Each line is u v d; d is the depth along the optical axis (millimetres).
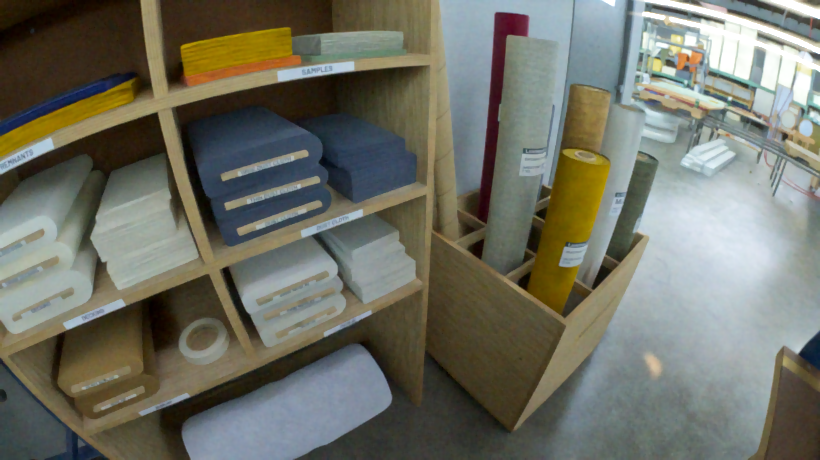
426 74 573
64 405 387
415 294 885
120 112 308
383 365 1319
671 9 13310
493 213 890
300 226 563
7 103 358
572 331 799
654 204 2562
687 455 854
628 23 1724
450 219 999
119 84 375
